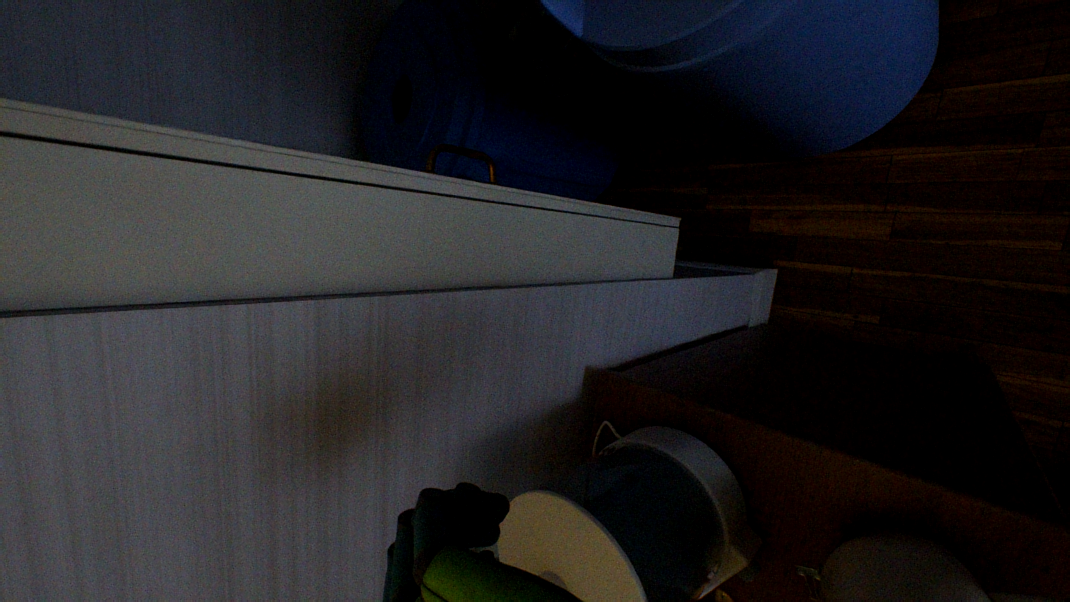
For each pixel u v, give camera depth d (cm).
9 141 21.4
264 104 136.3
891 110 95.1
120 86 112.9
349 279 35.2
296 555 35.2
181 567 29.4
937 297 97.3
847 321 109.3
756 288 111.2
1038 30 84.4
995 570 33.2
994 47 88.6
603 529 32.5
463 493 19.3
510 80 106.7
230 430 30.0
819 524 41.3
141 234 25.6
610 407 57.6
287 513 34.0
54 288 23.5
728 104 75.5
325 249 33.4
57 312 23.3
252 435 31.1
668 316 77.8
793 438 42.5
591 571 32.8
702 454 45.4
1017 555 32.3
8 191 21.7
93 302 24.7
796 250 116.1
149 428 26.8
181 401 27.7
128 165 24.7
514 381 50.7
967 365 83.0
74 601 25.7
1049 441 87.1
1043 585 31.5
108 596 26.8
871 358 83.6
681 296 80.3
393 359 38.4
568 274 56.0
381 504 40.3
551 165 127.4
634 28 56.8
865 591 29.6
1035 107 85.4
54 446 23.9
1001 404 60.3
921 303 99.2
